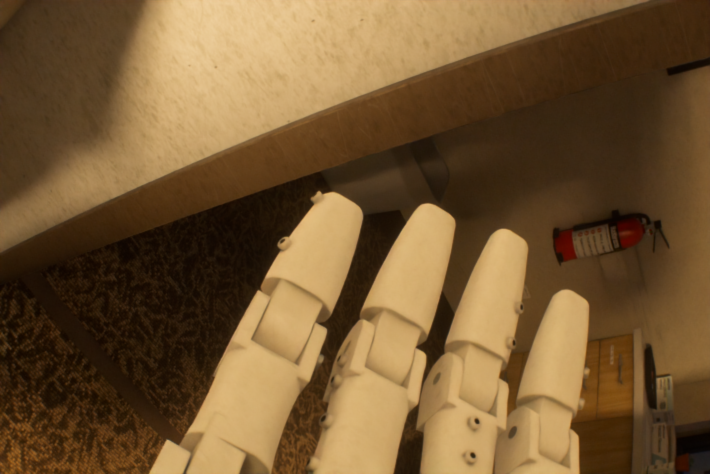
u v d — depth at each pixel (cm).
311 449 172.3
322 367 185.9
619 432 193.6
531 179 203.8
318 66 49.1
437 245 12.5
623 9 37.6
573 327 12.9
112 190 67.2
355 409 9.6
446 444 10.1
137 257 134.3
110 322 123.8
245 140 56.4
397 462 211.2
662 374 238.4
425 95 46.4
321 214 11.5
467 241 229.5
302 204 195.0
